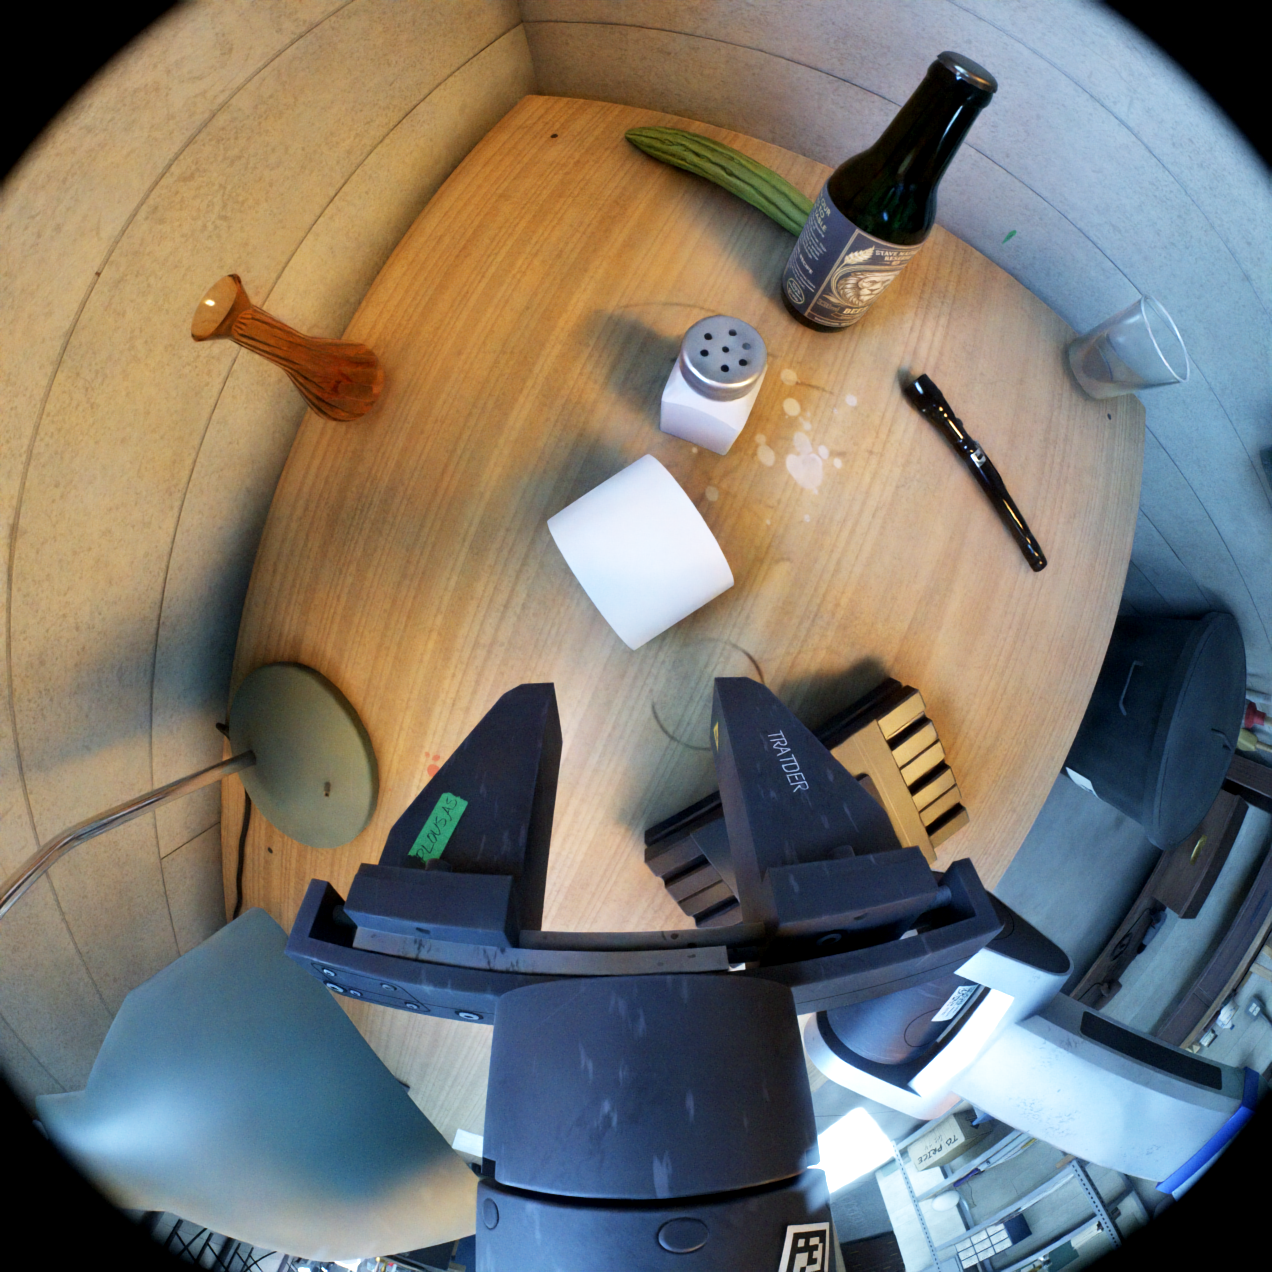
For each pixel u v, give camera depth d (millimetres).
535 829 110
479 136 277
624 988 59
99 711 185
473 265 283
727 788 130
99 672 182
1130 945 996
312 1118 53
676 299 286
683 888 286
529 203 275
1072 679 311
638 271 283
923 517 300
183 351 169
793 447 296
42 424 86
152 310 128
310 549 307
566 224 278
